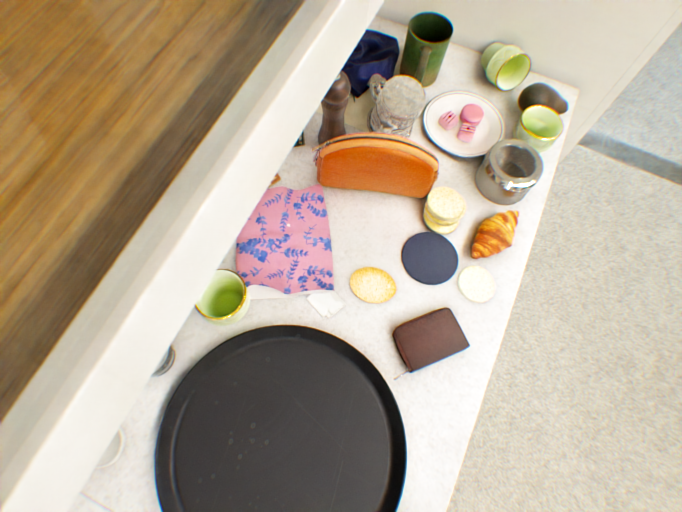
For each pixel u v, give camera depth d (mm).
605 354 1647
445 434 663
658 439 1533
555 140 803
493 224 760
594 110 974
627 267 1790
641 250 1823
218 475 628
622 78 884
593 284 1756
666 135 2065
